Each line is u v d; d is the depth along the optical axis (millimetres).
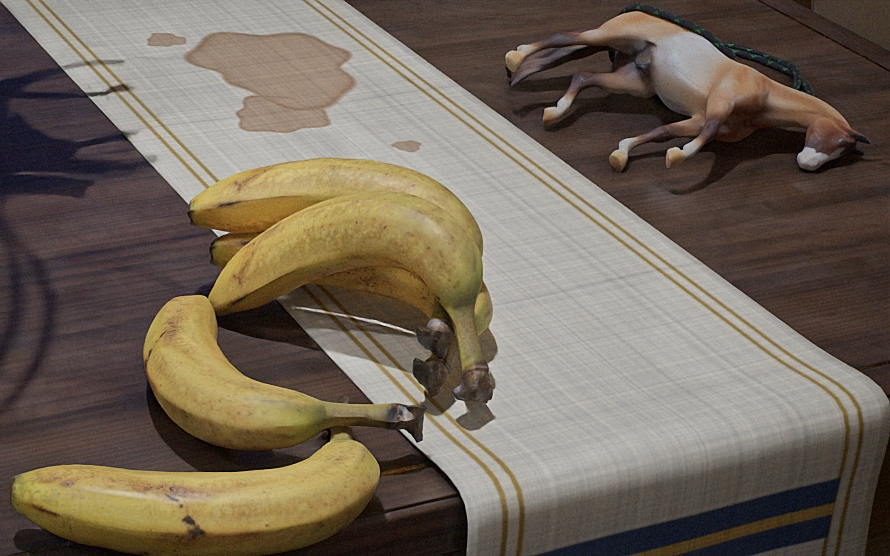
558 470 929
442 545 917
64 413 958
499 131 1302
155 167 1221
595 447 946
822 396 1001
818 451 991
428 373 963
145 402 971
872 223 1205
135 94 1327
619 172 1255
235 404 900
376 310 1068
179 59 1392
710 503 972
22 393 973
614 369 1023
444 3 1532
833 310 1098
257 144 1263
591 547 950
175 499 836
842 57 1469
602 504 939
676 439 959
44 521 842
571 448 944
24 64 1370
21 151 1236
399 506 900
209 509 835
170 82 1352
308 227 1004
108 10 1476
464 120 1316
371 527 894
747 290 1115
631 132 1316
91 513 833
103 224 1149
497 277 1111
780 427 980
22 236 1129
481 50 1442
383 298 1081
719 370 1027
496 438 952
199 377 917
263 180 1043
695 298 1099
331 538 886
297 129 1289
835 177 1266
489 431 959
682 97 1298
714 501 972
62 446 931
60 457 922
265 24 1466
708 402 991
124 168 1221
